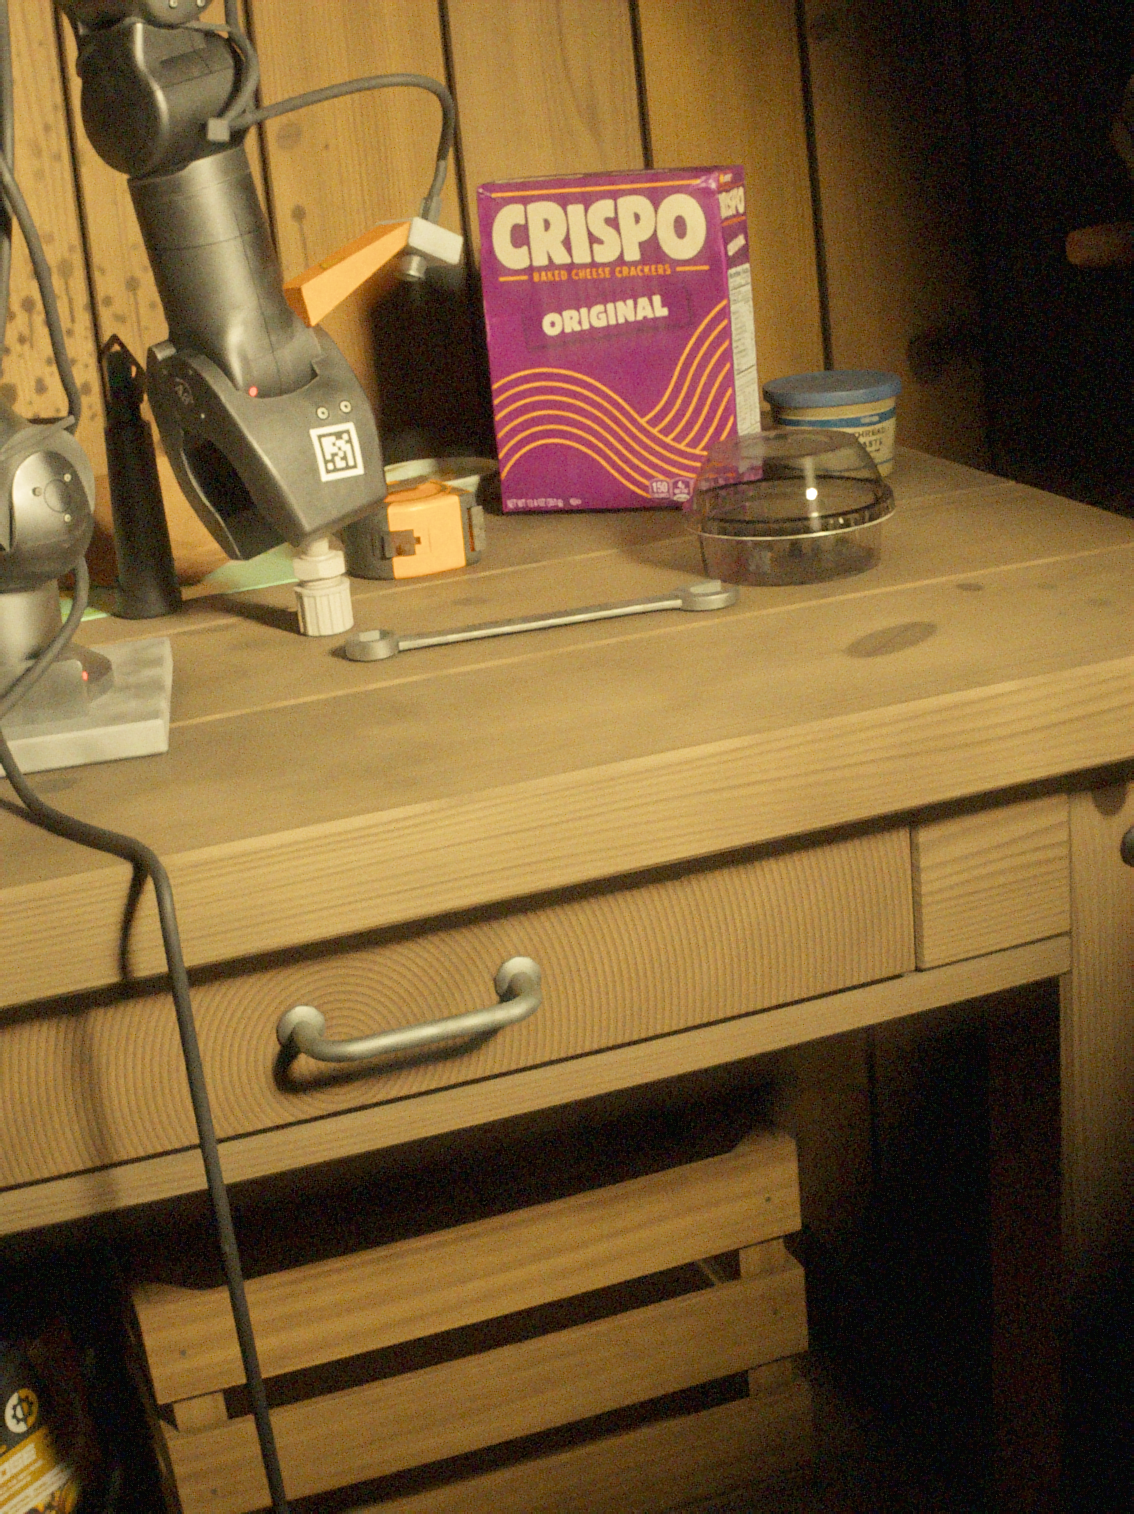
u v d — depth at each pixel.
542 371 1.385
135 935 0.883
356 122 1.557
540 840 0.932
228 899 0.893
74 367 1.540
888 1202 1.978
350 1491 1.399
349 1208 1.537
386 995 0.966
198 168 1.083
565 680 1.062
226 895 0.892
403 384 1.624
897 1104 1.952
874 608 1.132
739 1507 1.360
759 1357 1.336
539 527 1.391
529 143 1.605
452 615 1.202
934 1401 1.487
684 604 1.158
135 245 1.531
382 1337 1.238
